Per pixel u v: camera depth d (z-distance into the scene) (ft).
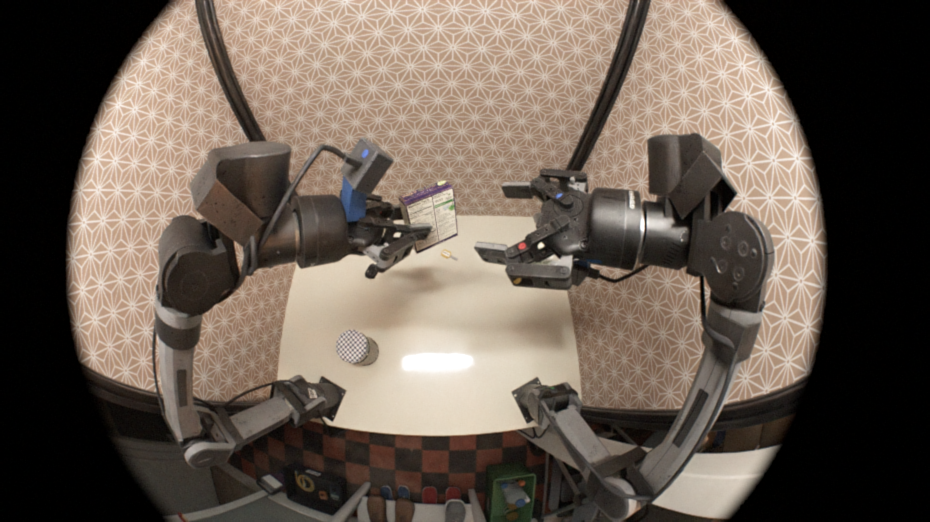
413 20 0.813
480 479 3.116
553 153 1.702
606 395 1.307
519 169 1.891
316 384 1.436
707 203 0.302
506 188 0.899
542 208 0.743
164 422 1.834
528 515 2.209
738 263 0.202
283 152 0.452
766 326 0.221
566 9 0.648
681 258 0.417
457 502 2.387
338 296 2.046
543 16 0.732
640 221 0.462
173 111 0.442
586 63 0.956
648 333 1.010
